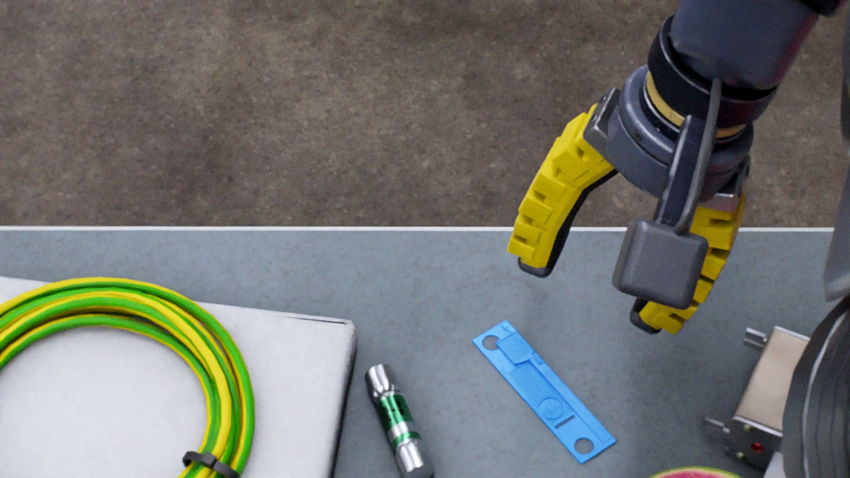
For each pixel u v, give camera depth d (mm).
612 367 765
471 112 1888
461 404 755
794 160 1842
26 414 731
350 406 755
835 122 1873
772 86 591
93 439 723
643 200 1813
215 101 1904
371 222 1801
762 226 1790
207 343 738
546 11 1977
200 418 729
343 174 1840
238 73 1928
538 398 755
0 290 770
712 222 651
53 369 744
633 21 1966
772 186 1821
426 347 773
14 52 1955
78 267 801
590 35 1953
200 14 1983
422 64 1931
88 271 800
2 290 770
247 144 1866
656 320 692
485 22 1968
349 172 1841
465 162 1847
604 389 758
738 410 716
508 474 734
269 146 1864
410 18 1973
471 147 1859
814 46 1940
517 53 1938
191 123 1886
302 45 1951
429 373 764
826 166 1836
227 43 1955
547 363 766
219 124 1884
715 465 734
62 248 808
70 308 750
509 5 1983
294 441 722
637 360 766
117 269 800
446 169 1841
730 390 756
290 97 1905
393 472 735
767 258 798
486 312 783
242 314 760
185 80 1923
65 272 800
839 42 1944
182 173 1844
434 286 792
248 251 805
